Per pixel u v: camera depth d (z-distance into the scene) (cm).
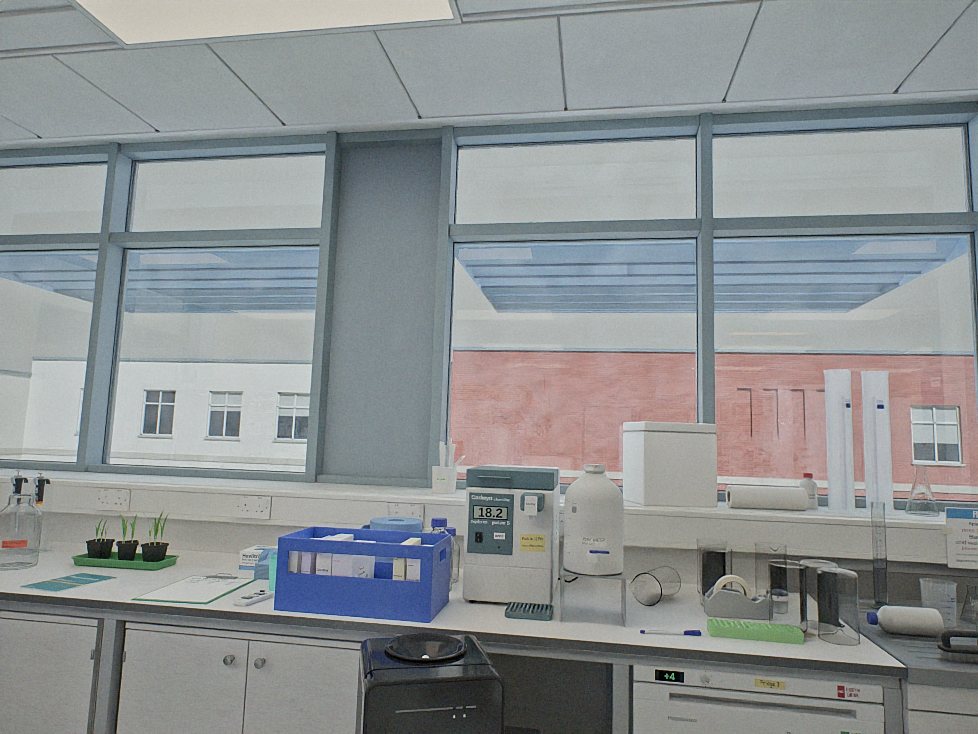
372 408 297.8
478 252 328.4
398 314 301.2
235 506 251.1
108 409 323.4
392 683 119.9
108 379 323.6
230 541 257.0
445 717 121.0
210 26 207.7
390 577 195.5
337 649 174.6
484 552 191.0
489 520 191.9
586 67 223.6
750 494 233.5
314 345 297.2
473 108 254.3
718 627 165.9
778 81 228.5
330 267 303.7
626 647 157.8
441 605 182.6
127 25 208.6
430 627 166.2
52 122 277.3
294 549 178.2
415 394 295.2
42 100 258.6
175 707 180.1
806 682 152.4
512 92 241.4
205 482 273.5
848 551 214.7
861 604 206.8
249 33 210.7
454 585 213.4
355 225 310.3
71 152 334.4
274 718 175.1
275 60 225.5
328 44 215.2
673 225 277.9
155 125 277.0
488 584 190.0
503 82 234.7
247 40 214.7
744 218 273.3
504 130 296.7
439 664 128.8
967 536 209.2
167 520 262.5
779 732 151.8
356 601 173.6
